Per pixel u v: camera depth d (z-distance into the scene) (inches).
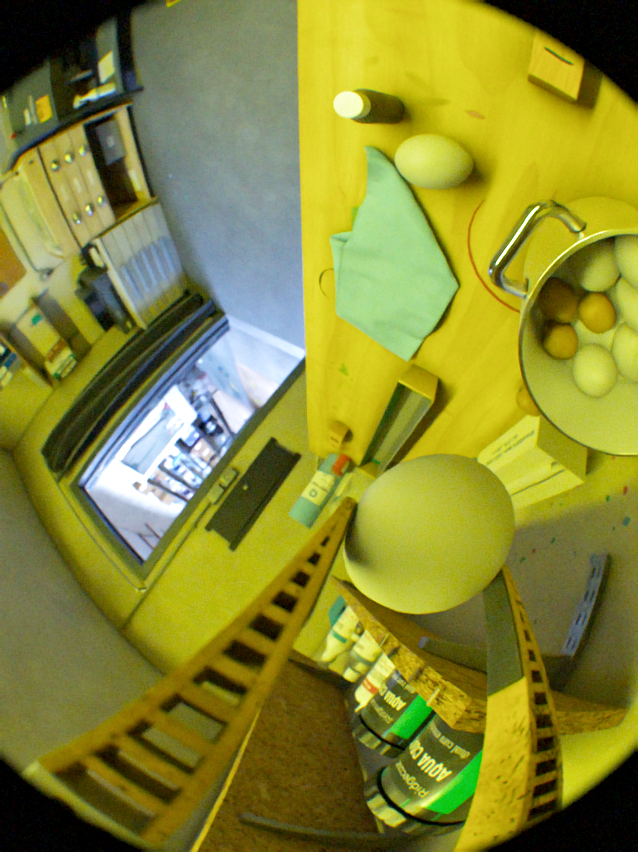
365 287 15.40
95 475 75.46
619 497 8.97
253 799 4.56
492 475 3.59
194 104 28.80
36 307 56.04
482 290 11.49
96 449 74.21
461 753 3.07
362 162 9.23
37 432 77.01
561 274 7.82
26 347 64.89
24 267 48.72
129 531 210.02
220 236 64.95
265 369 116.75
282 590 2.33
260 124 31.83
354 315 17.38
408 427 23.31
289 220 51.01
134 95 24.63
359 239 12.77
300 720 15.23
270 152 37.38
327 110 7.27
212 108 29.64
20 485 64.63
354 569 3.31
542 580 12.27
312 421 37.15
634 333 5.62
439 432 23.05
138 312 81.45
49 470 66.42
